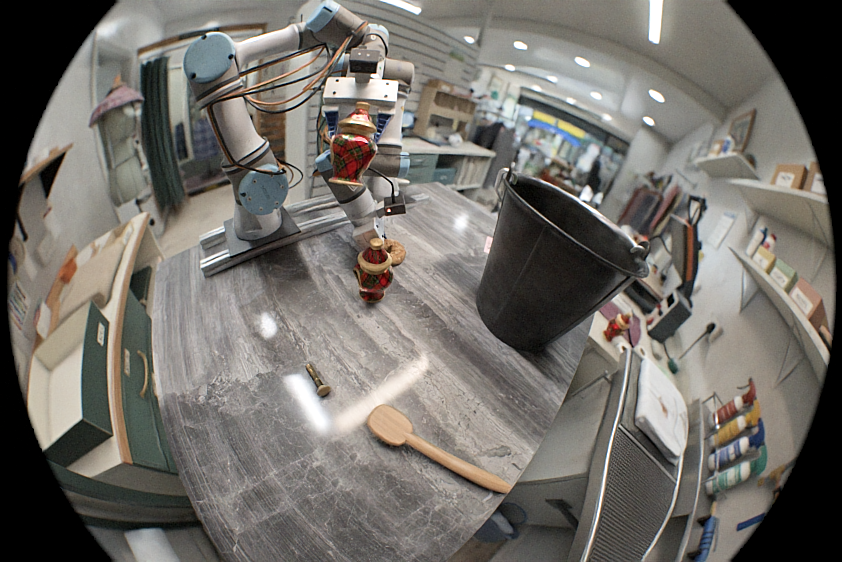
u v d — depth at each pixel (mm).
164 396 192
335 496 202
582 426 479
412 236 638
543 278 302
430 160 1737
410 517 200
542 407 349
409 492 226
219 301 351
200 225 1751
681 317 567
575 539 176
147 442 181
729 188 514
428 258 582
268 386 282
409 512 205
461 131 2400
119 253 322
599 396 520
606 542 138
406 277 516
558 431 581
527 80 4512
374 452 259
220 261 389
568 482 352
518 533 493
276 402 269
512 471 262
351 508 195
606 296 274
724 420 181
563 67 2464
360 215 426
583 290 274
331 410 287
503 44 2545
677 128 1652
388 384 337
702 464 151
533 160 5703
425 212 761
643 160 3060
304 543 140
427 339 413
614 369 597
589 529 172
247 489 166
